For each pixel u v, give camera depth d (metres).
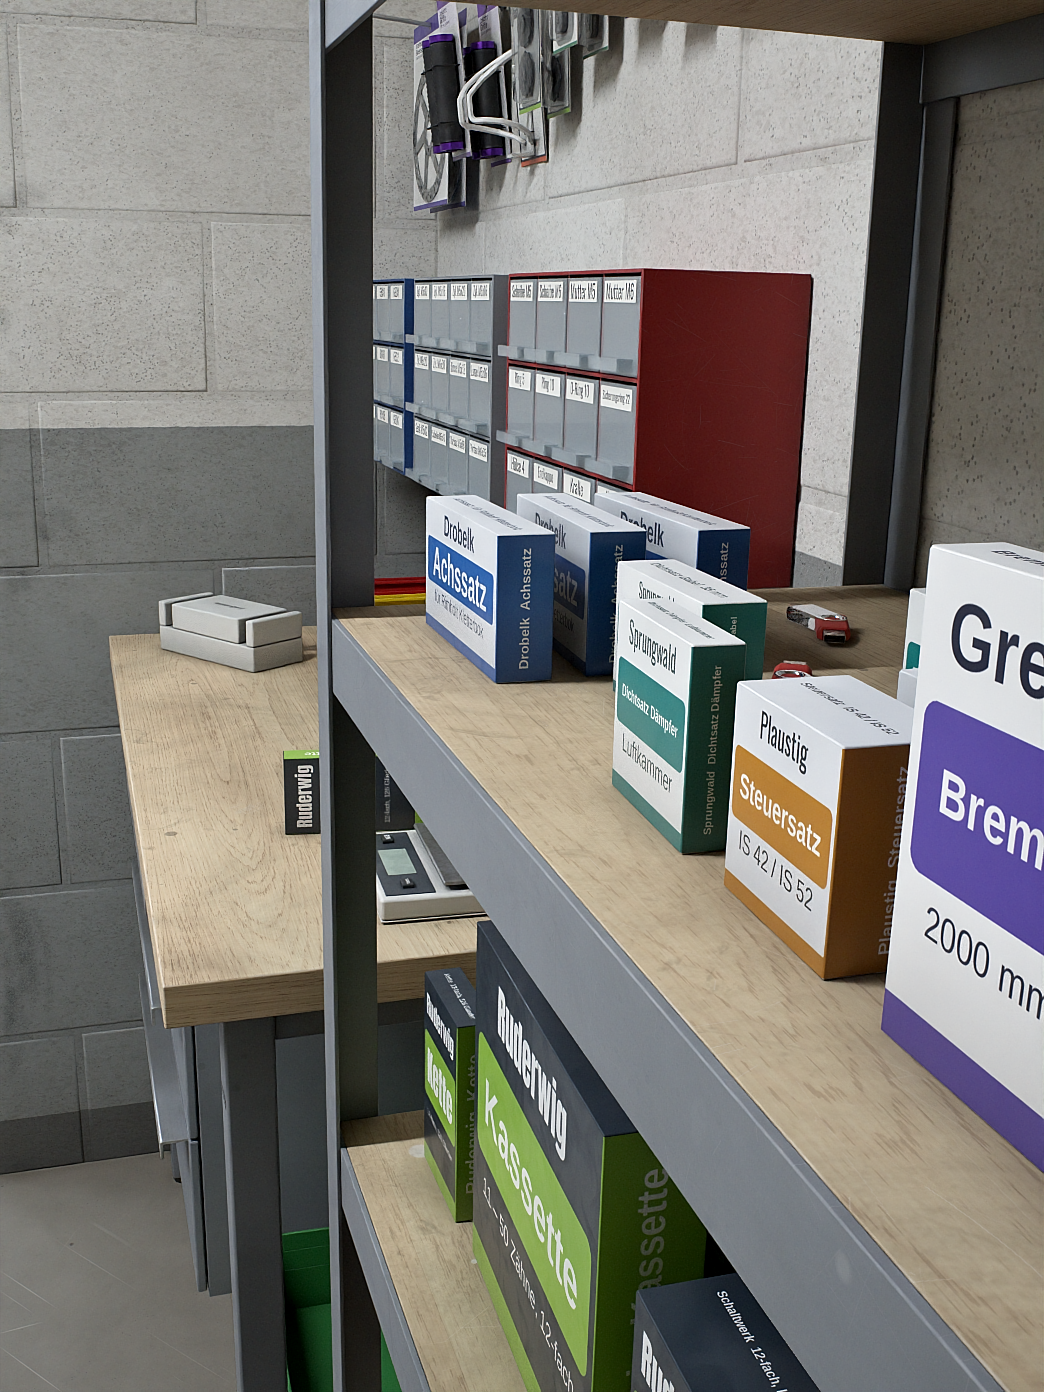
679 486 1.064
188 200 1.967
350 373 0.832
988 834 0.321
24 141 1.884
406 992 1.080
